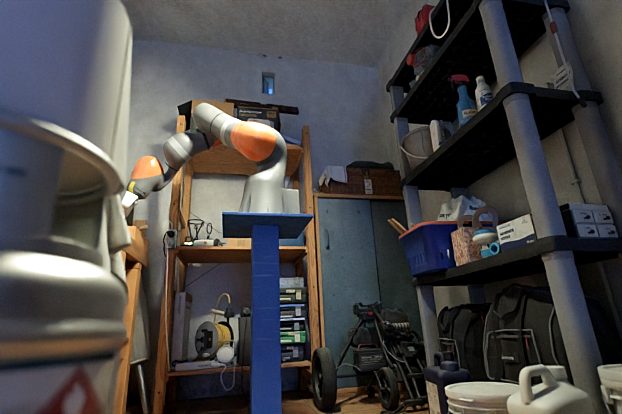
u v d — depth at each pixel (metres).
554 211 1.082
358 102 3.348
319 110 3.226
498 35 1.299
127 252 1.636
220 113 1.659
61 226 0.500
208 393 2.325
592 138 1.244
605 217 1.135
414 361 1.902
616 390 0.802
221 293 2.539
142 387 1.934
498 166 1.793
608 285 1.274
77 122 0.383
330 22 2.973
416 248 1.666
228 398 2.258
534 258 1.216
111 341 0.354
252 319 1.256
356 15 2.917
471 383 1.124
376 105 3.383
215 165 2.629
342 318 2.273
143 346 2.016
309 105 3.222
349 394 2.134
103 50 0.434
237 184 2.827
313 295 2.154
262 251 1.341
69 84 0.382
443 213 1.764
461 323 1.535
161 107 2.897
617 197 1.166
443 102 2.004
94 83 0.414
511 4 1.435
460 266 1.467
